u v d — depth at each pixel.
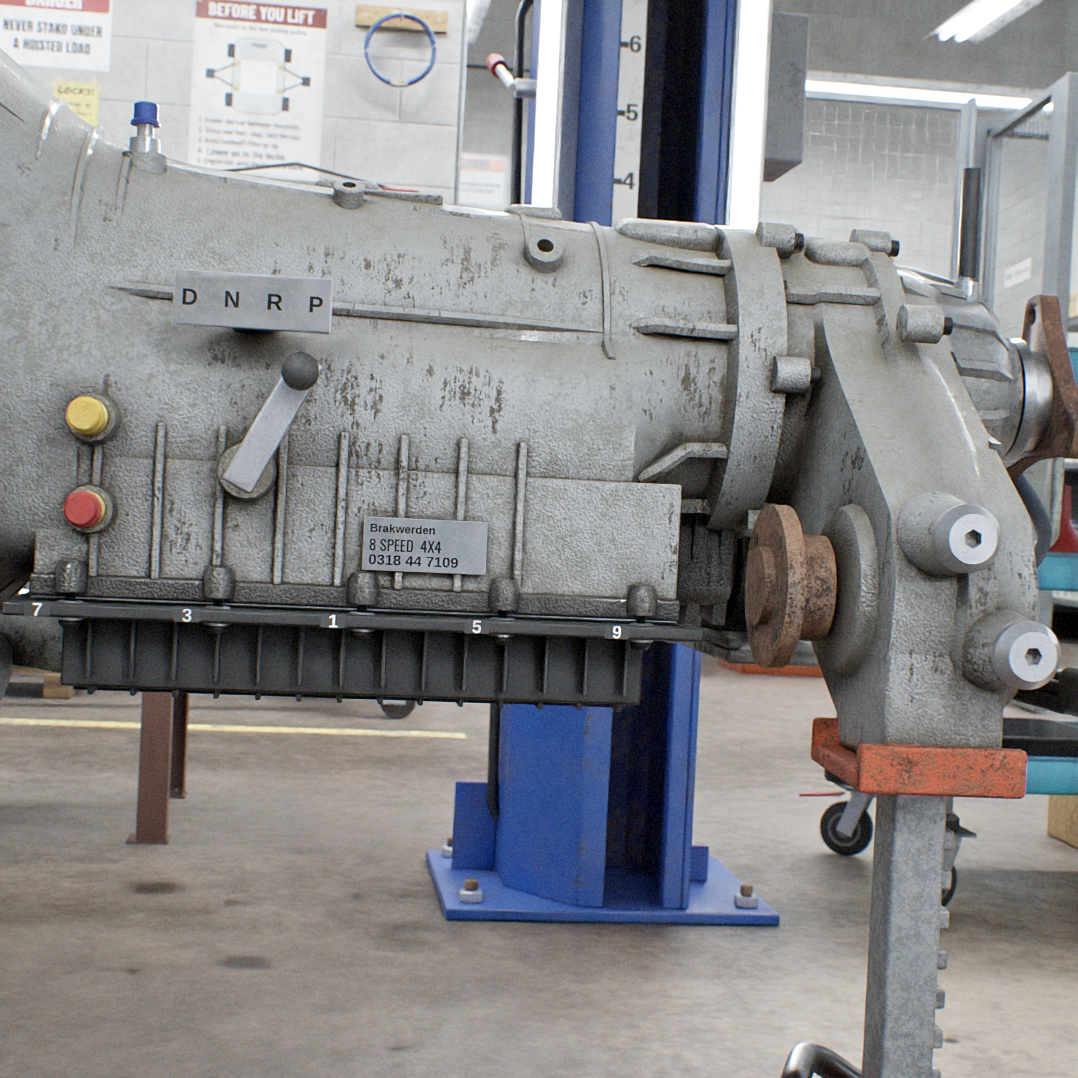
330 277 1.020
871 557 0.949
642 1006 2.156
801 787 3.955
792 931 2.583
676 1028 2.072
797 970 2.363
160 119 5.611
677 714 2.602
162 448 0.971
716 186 2.589
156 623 0.994
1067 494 3.084
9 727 4.287
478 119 10.336
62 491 0.967
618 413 1.008
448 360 1.004
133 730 4.341
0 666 1.389
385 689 1.012
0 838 2.968
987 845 3.352
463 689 1.006
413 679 1.014
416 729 4.619
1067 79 5.702
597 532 1.009
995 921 2.713
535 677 1.024
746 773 4.126
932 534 0.891
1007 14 7.888
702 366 1.060
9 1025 1.959
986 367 1.100
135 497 0.974
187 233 1.010
